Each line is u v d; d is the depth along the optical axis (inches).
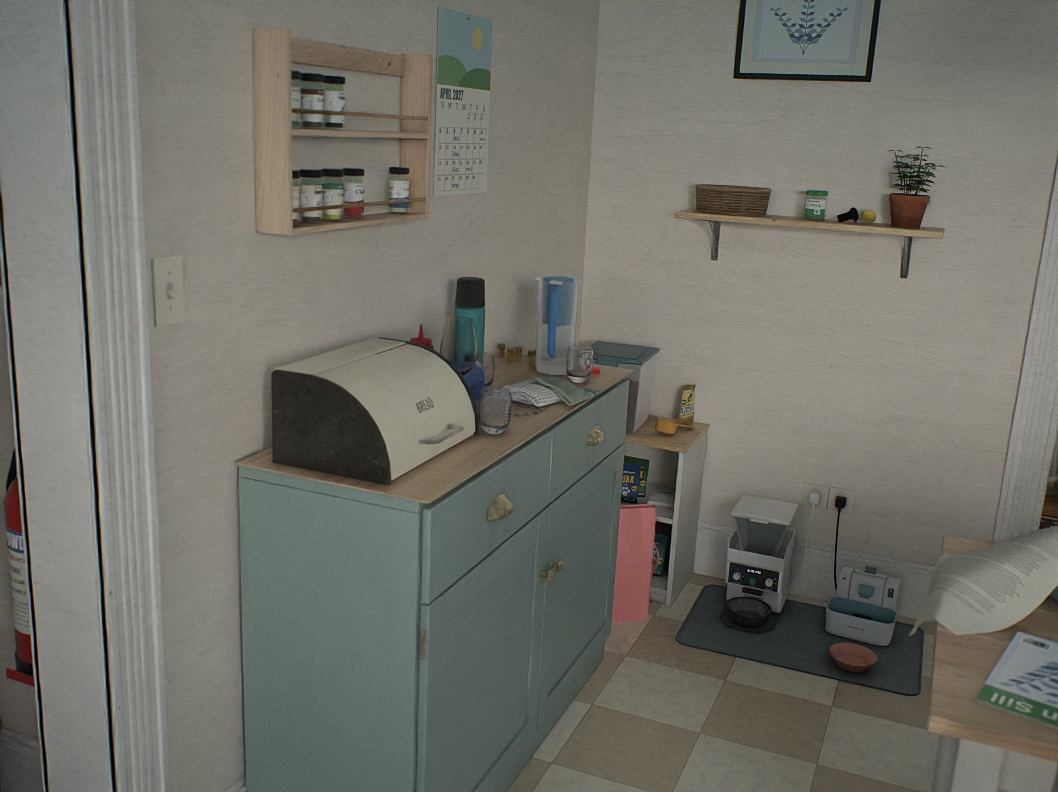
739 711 110.16
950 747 81.94
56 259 60.58
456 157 102.13
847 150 125.65
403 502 70.32
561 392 95.13
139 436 66.04
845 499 134.09
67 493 64.38
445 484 72.61
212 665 77.48
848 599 130.91
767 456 137.68
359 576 73.14
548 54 120.36
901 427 130.10
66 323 61.35
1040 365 121.66
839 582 131.08
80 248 59.93
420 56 89.29
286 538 75.01
